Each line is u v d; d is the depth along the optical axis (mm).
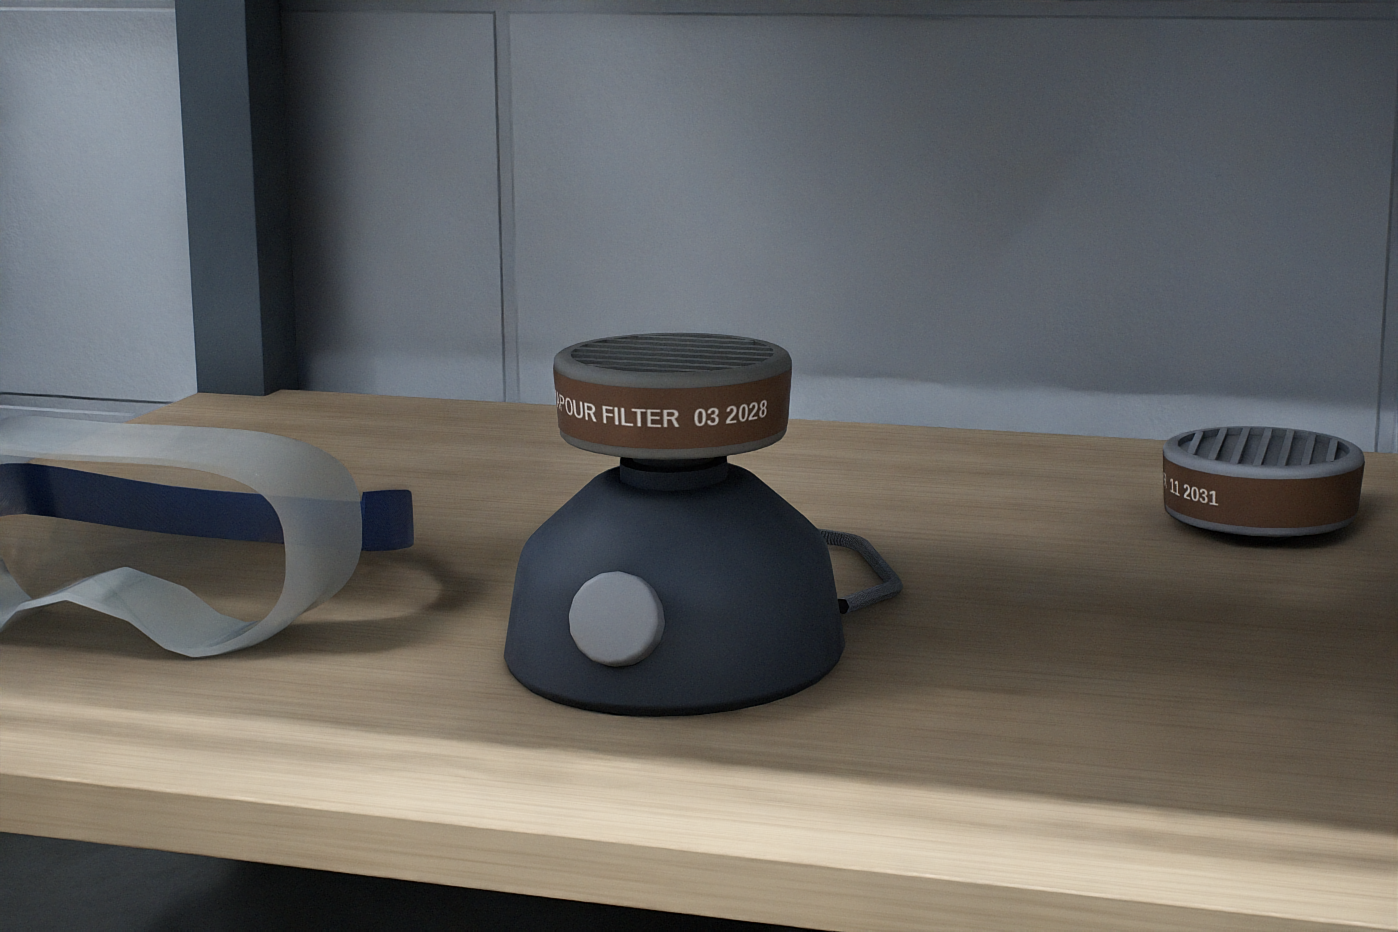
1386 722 751
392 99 1258
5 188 1338
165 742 741
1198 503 946
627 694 758
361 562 939
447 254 1269
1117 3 1138
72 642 841
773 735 743
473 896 1238
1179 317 1163
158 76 1295
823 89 1189
